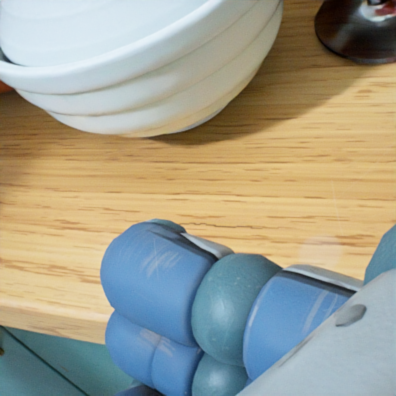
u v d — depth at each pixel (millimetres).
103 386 355
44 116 291
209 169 235
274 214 213
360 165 213
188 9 183
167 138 253
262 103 247
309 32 263
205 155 240
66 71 182
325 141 224
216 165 235
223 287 73
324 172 216
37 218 251
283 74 253
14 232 251
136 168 249
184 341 78
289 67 254
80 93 193
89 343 292
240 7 184
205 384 87
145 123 210
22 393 496
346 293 67
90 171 257
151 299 78
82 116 210
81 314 216
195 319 75
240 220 216
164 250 79
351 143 220
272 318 68
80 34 186
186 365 88
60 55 191
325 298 66
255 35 200
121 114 205
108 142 264
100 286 220
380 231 195
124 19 182
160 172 243
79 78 184
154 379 92
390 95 227
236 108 250
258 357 68
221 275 74
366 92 232
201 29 179
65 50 189
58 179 261
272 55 262
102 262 85
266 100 247
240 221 216
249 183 225
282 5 219
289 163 224
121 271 81
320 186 213
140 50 177
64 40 188
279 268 76
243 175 228
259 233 210
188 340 78
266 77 255
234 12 183
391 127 218
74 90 190
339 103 233
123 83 189
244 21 191
